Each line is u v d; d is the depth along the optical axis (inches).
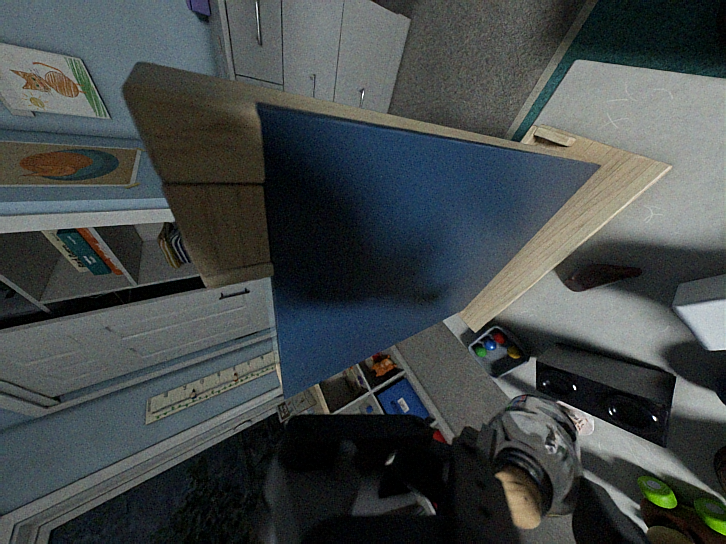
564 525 35.15
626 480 12.54
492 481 2.17
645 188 9.46
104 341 44.43
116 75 37.10
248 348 70.14
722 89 7.92
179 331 52.70
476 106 32.81
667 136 9.07
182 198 2.77
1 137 33.44
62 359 42.58
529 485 3.04
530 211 9.79
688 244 9.20
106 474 45.17
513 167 6.36
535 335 14.96
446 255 8.45
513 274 14.74
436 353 51.84
